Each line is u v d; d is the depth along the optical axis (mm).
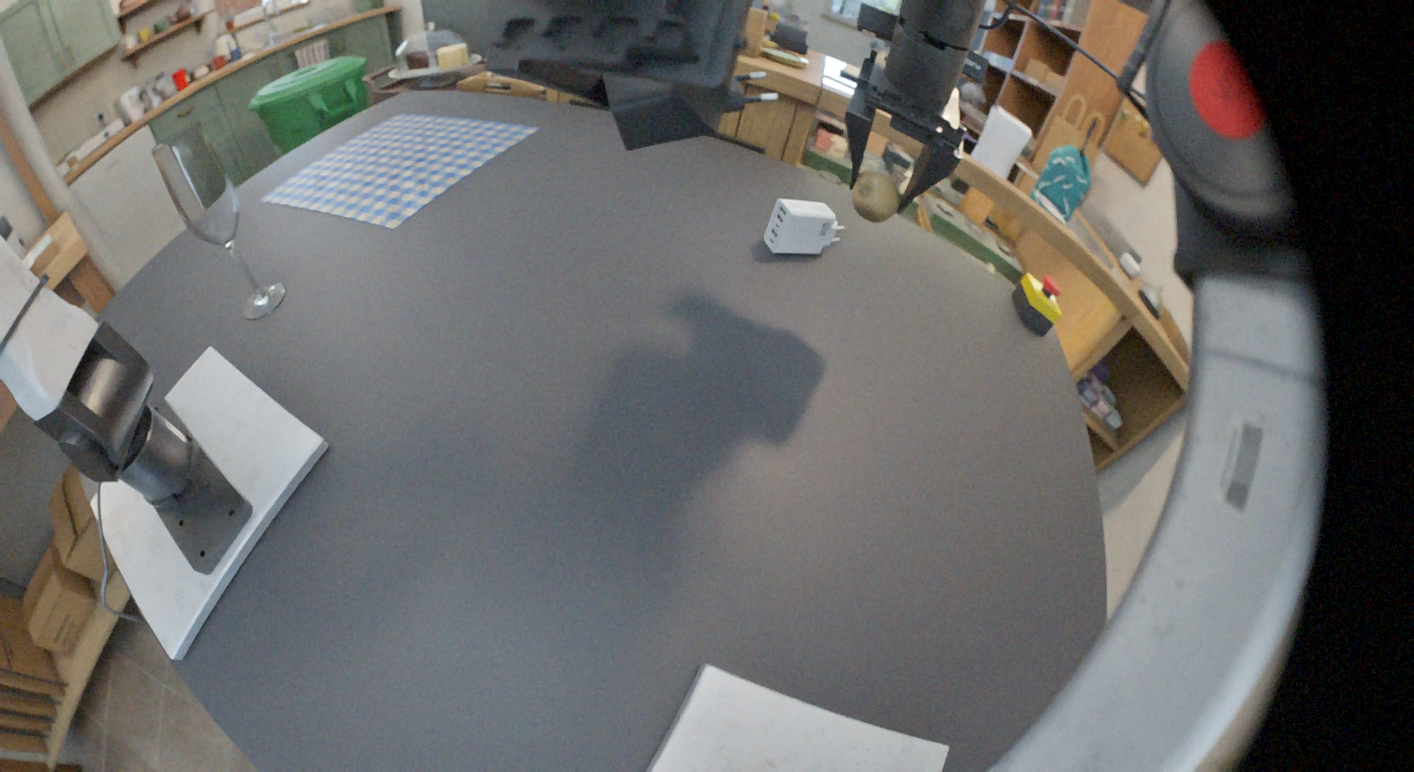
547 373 340
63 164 899
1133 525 368
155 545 235
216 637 218
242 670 208
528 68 146
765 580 252
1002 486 278
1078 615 192
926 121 185
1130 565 341
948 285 439
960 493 278
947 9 109
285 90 1221
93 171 1021
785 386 336
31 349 106
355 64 1369
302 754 184
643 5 90
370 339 361
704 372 342
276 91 1217
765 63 528
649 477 293
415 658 227
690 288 397
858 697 203
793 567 256
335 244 446
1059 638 187
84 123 1010
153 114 1176
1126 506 408
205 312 395
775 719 193
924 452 301
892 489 283
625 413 321
